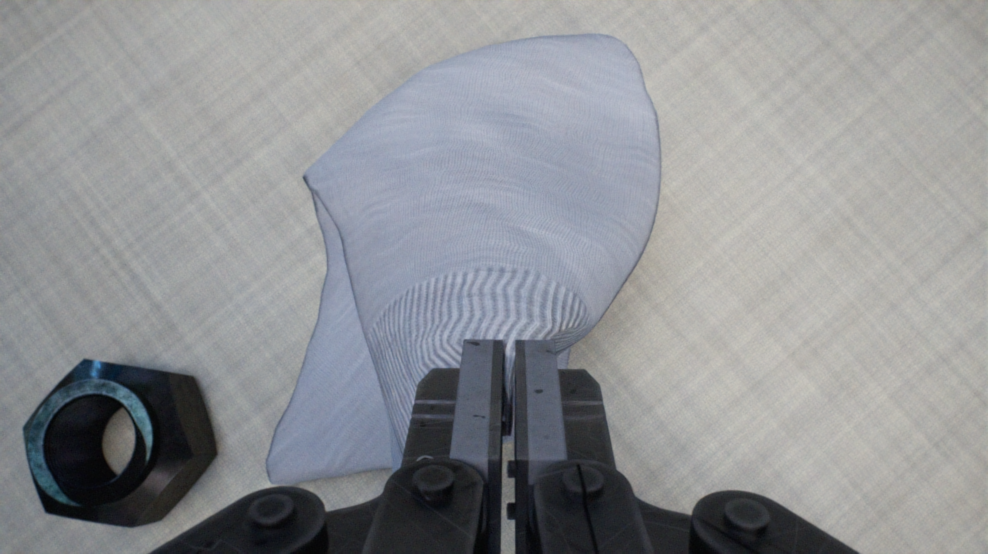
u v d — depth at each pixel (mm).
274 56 260
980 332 239
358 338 232
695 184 249
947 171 248
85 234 250
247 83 258
